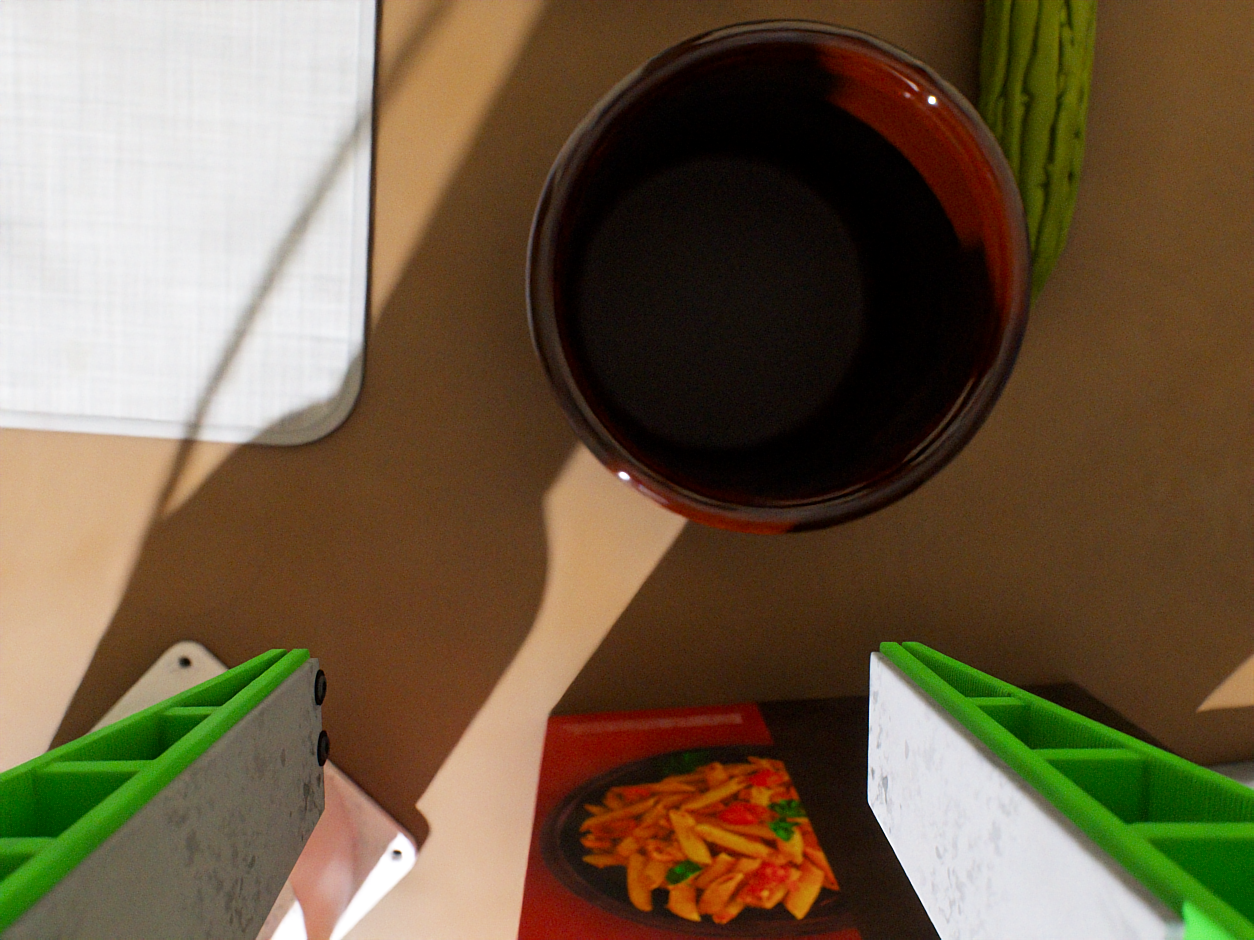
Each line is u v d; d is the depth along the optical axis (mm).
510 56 397
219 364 407
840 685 428
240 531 418
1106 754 75
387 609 423
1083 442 417
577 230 364
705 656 426
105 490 416
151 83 394
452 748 430
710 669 427
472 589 422
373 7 391
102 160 397
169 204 399
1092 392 414
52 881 58
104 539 418
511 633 424
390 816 433
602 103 263
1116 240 407
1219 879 61
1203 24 398
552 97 399
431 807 433
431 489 417
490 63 397
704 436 406
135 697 420
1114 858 60
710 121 349
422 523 418
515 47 396
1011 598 424
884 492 275
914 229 338
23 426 409
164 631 423
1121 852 59
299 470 415
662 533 420
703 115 337
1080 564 423
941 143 273
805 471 338
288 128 396
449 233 405
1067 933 64
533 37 396
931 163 297
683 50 261
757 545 421
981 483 418
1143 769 74
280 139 397
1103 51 399
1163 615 426
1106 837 61
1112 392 414
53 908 56
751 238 397
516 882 437
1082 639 427
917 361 336
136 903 66
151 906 68
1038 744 86
